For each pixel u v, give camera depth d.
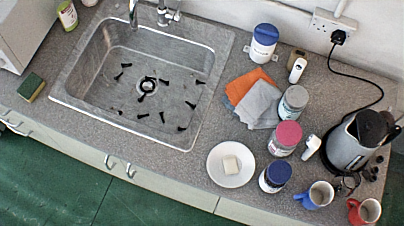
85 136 1.191
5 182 1.972
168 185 1.506
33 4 1.230
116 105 1.431
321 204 1.057
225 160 1.137
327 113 1.219
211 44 1.357
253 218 1.518
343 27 1.112
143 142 1.181
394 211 1.847
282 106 1.160
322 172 1.118
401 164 1.845
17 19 1.167
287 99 1.116
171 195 1.716
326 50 1.306
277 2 1.187
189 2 1.379
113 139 1.186
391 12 1.021
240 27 1.392
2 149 2.075
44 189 1.962
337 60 1.327
